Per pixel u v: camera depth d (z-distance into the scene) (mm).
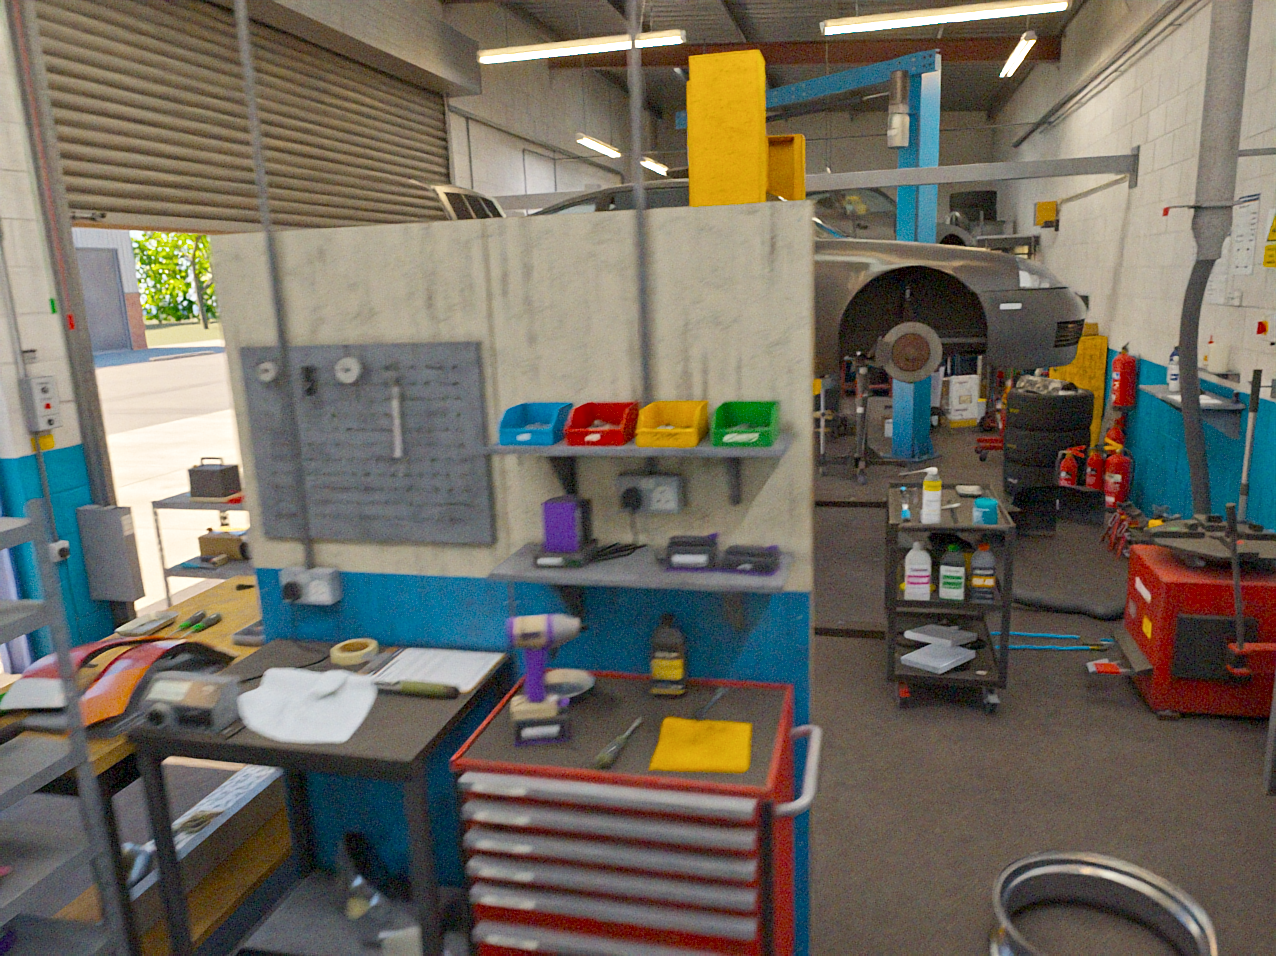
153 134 5114
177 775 3609
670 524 2160
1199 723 3696
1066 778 3339
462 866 1927
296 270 2250
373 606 2414
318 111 6636
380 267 2194
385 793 2541
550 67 11404
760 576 1939
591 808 1818
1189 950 2396
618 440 1948
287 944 2342
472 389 2185
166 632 2786
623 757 1868
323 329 2268
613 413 2107
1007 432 7400
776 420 1953
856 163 16412
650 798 1748
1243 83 4111
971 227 12300
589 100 13120
